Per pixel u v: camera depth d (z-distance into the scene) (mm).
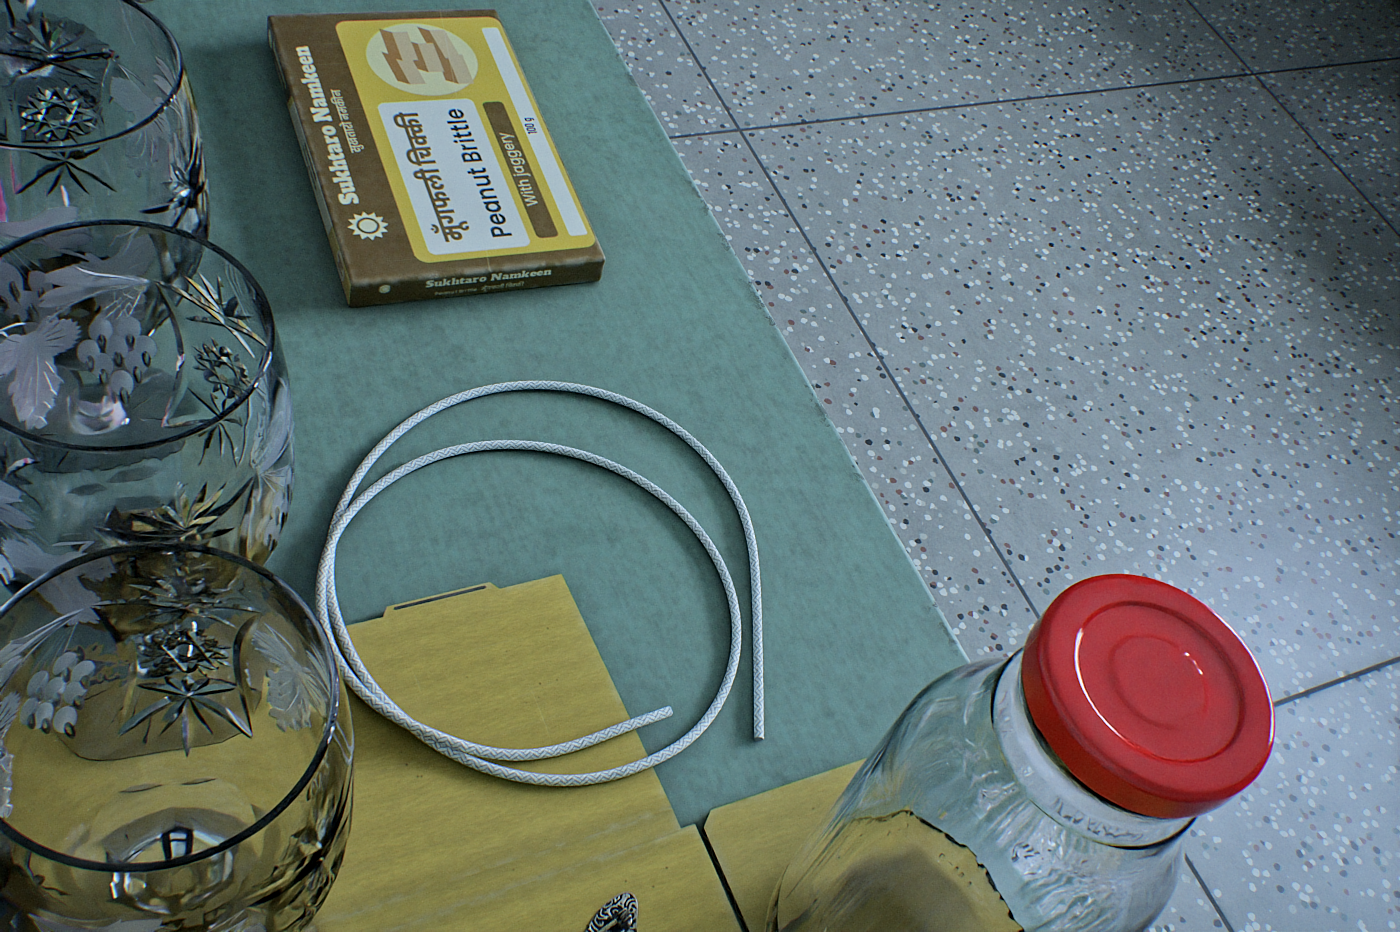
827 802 400
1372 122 2163
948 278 1717
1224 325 1787
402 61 534
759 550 451
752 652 428
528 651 407
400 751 380
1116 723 247
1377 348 1832
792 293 1638
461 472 443
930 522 1480
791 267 1664
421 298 479
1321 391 1754
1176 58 2141
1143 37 2155
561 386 469
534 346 481
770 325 513
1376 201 2036
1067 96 2012
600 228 523
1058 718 246
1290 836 1350
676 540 446
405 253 476
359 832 364
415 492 434
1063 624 256
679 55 1858
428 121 518
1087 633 257
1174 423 1657
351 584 410
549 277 494
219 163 497
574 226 503
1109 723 247
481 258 483
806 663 430
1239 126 2069
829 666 431
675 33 1885
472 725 389
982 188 1839
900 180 1809
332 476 430
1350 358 1806
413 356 466
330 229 480
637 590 432
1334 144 2100
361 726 381
